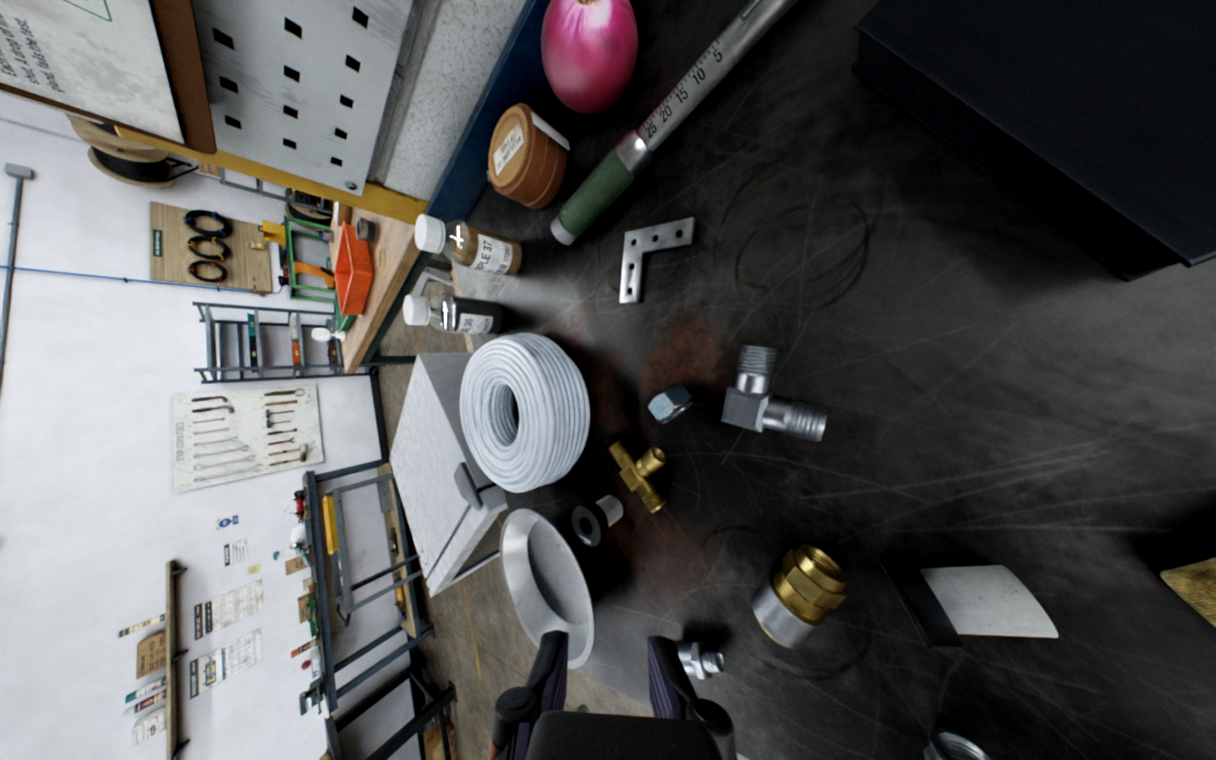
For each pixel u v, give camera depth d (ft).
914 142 0.455
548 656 0.393
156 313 10.104
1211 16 0.270
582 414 0.888
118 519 8.395
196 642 8.615
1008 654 0.419
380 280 2.986
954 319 0.437
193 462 9.560
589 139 0.890
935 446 0.456
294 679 9.616
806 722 0.588
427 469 2.378
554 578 1.041
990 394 0.419
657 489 0.773
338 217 3.708
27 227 8.908
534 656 6.367
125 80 0.685
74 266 9.263
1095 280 0.362
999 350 0.412
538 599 1.084
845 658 0.542
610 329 0.872
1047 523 0.393
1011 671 0.418
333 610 10.717
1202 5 0.272
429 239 0.902
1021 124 0.339
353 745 10.021
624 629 0.893
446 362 2.483
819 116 0.529
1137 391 0.348
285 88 0.864
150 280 10.251
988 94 0.353
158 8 0.614
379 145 1.144
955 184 0.430
